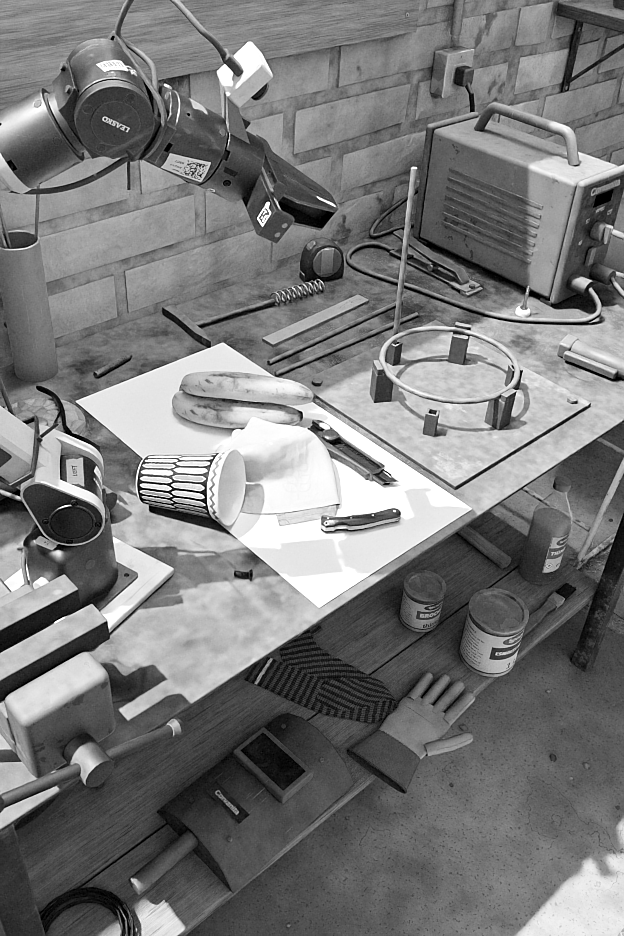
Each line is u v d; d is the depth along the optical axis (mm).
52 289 1339
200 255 1498
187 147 705
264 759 1471
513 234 1537
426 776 1797
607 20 1740
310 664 1715
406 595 1765
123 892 1366
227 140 724
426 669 1726
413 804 1748
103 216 1337
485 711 1926
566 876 1652
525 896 1619
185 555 1036
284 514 1093
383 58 1557
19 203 1233
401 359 1378
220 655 927
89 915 1337
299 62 1439
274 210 719
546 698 1961
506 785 1791
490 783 1792
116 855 1410
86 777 738
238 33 1312
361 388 1311
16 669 727
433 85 1663
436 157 1596
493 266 1598
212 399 1210
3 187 691
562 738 1883
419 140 1726
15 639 776
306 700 1651
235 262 1559
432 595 1756
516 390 1328
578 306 1554
